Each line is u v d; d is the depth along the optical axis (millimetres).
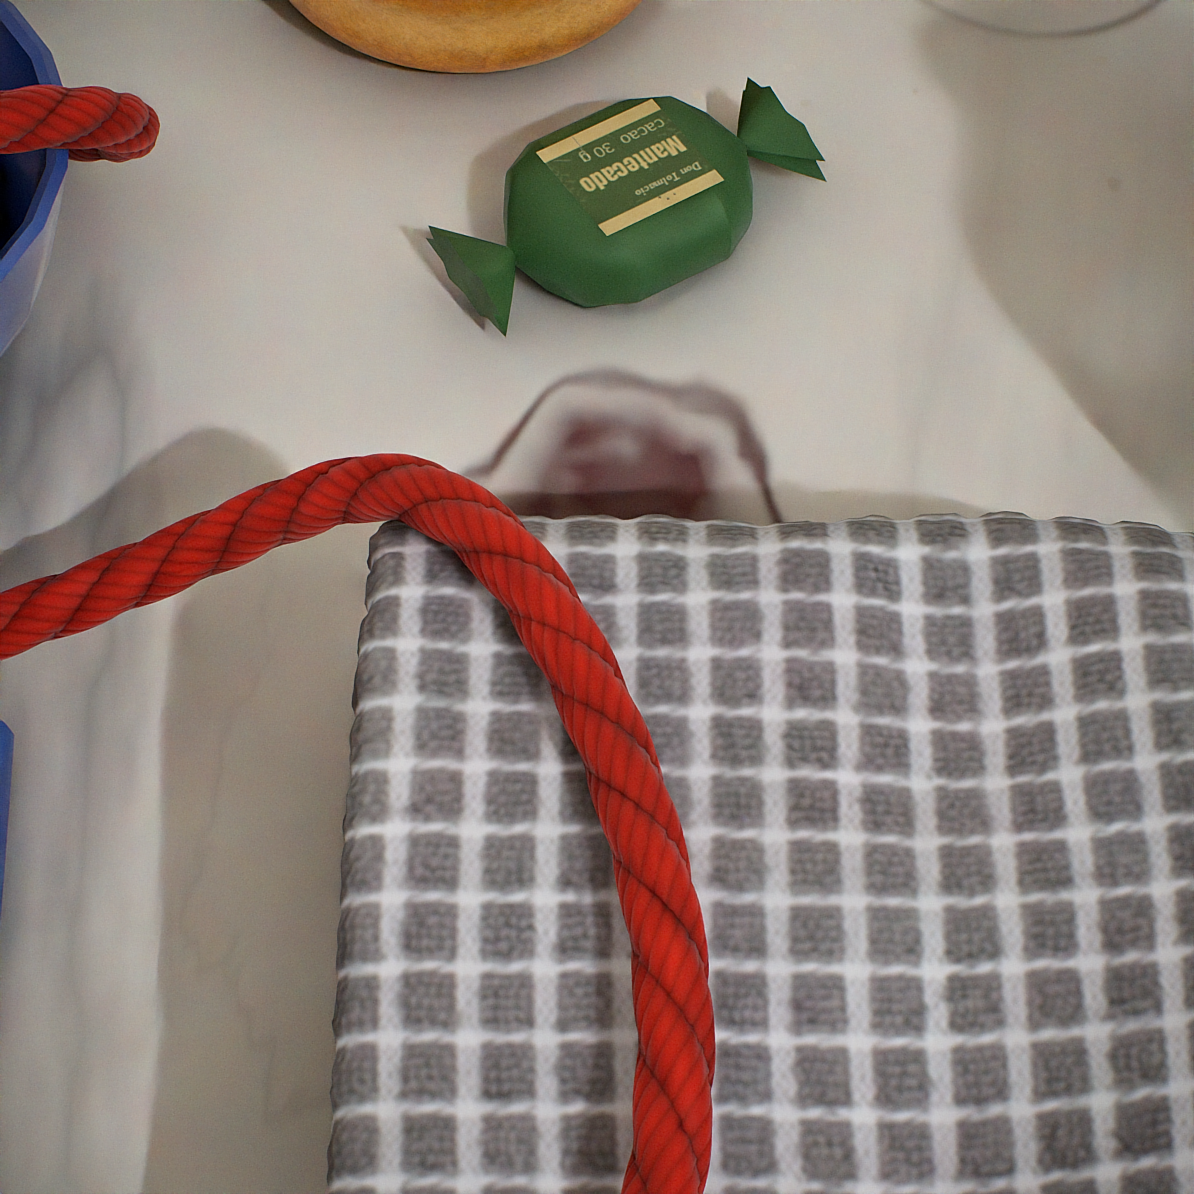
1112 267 608
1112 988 436
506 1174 426
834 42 642
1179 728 456
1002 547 484
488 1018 437
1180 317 601
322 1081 501
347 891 447
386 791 454
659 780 443
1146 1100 425
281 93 630
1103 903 444
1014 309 601
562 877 446
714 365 591
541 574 463
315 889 522
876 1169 429
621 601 476
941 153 625
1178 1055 427
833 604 475
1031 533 486
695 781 456
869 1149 430
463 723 460
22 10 642
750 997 438
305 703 544
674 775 457
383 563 481
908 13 648
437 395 585
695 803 454
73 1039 505
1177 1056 427
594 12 620
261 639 551
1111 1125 425
